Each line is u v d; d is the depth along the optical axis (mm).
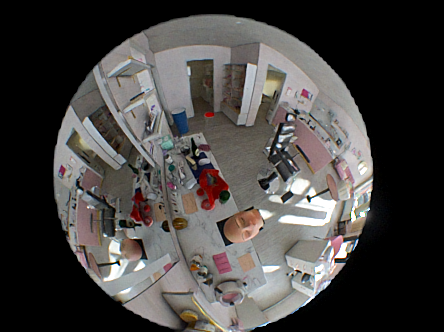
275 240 1096
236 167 1825
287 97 1697
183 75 1531
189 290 215
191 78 3204
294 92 1473
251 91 1548
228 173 1762
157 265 178
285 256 886
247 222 374
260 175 1697
